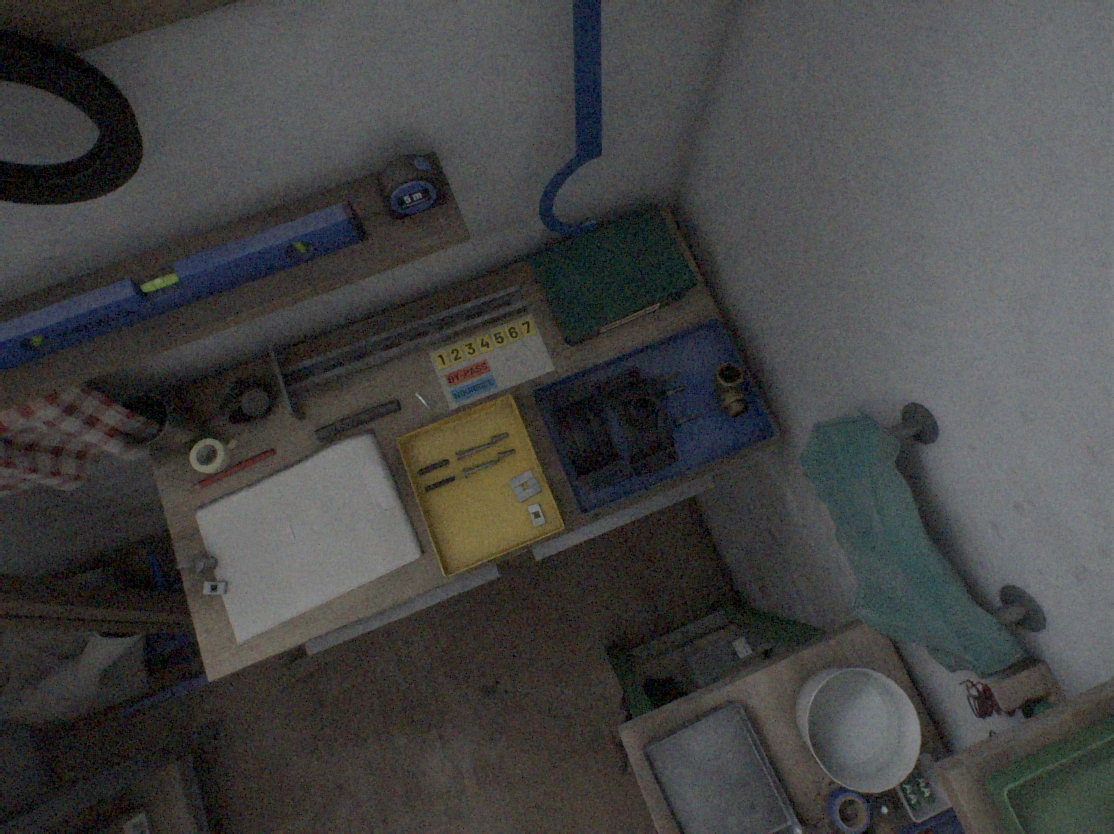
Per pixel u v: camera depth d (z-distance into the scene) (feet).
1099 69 1.234
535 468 3.109
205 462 3.102
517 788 5.322
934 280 1.876
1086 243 1.392
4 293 2.198
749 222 2.831
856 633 2.937
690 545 5.790
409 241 2.290
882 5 1.674
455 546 3.021
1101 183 1.312
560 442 3.139
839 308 2.409
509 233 3.179
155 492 4.730
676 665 4.995
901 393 2.240
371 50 1.858
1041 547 1.874
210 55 1.677
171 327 2.213
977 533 2.133
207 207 2.193
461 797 5.307
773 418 3.414
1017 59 1.382
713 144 2.876
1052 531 1.808
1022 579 2.006
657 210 3.212
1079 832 1.544
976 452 1.986
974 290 1.744
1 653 5.336
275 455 3.135
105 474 4.039
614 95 2.488
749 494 4.300
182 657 5.558
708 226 3.270
